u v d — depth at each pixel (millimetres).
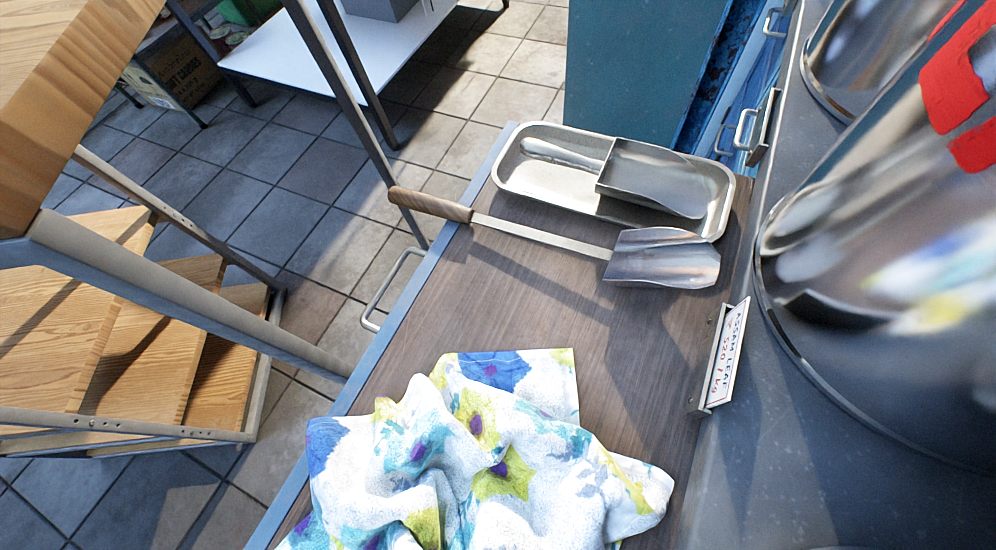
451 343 363
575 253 394
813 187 246
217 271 1044
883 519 226
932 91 166
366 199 1453
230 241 1427
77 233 224
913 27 294
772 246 283
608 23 1067
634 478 285
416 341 367
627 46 1098
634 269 372
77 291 784
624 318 356
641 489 281
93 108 242
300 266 1338
